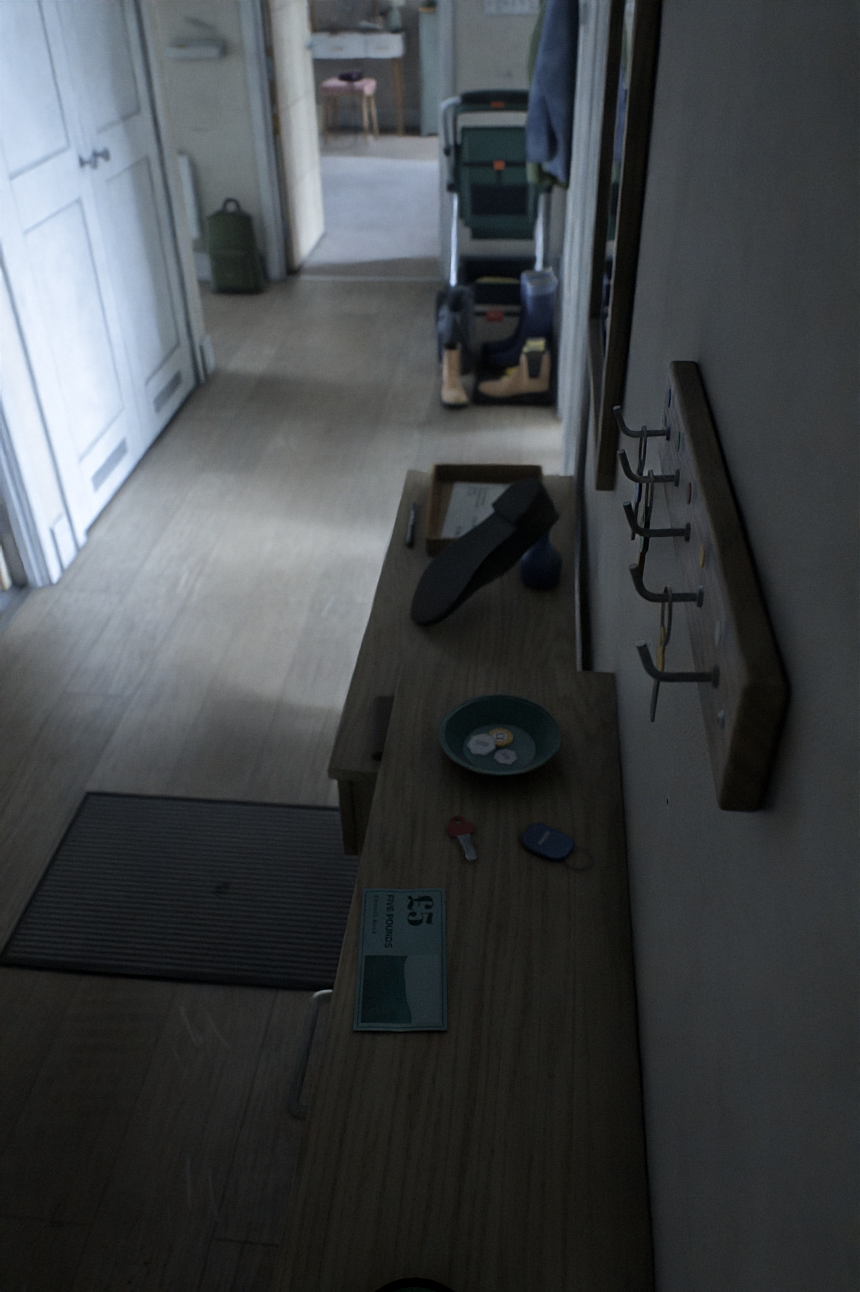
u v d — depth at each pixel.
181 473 3.703
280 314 5.110
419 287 5.413
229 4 4.823
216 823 2.277
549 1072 0.676
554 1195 0.612
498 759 0.913
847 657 0.282
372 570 3.136
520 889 0.801
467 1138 0.641
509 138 4.366
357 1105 0.660
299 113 5.584
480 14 4.735
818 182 0.336
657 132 0.861
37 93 2.924
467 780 0.901
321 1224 0.601
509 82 4.886
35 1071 1.809
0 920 2.081
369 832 0.854
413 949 0.756
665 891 0.608
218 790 2.372
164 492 3.586
